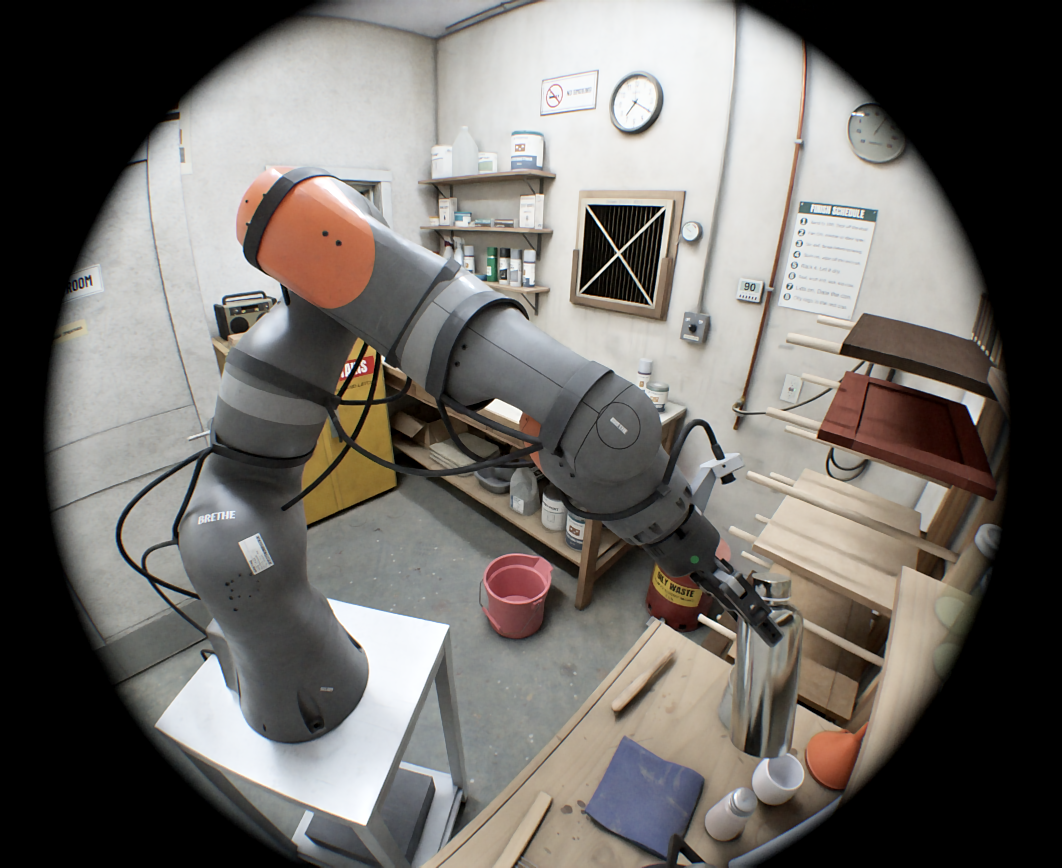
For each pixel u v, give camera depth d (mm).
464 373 411
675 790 593
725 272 1726
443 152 2409
